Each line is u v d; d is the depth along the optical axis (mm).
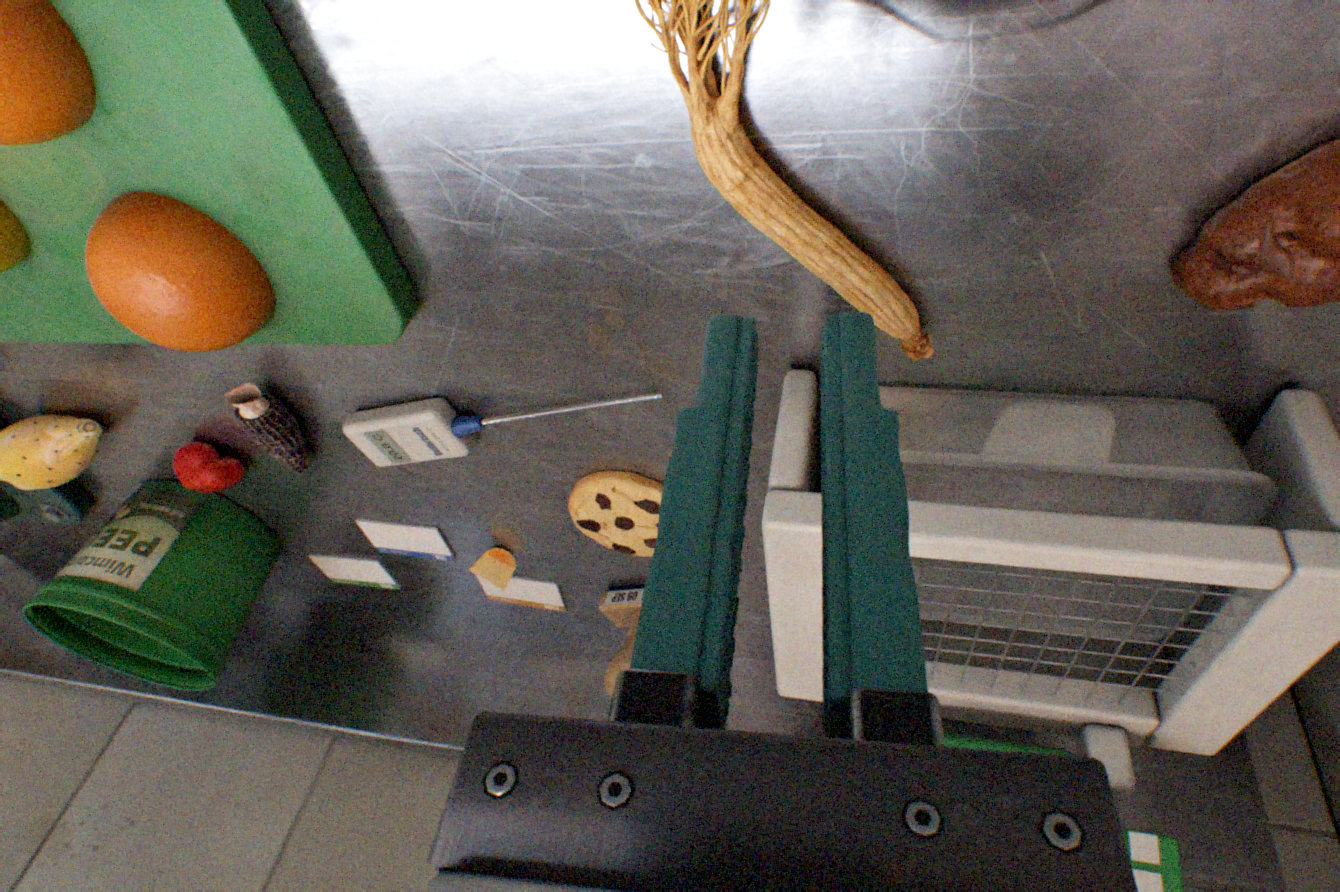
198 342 330
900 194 266
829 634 120
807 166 265
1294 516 273
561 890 88
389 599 623
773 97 249
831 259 272
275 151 283
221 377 432
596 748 100
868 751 95
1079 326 293
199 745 625
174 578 499
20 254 349
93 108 285
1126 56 220
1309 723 515
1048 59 225
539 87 263
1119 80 225
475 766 100
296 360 407
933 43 228
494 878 90
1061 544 258
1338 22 204
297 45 269
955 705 362
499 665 595
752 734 99
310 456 478
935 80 236
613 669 479
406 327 348
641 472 421
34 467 475
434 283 343
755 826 91
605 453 414
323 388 421
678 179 279
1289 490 278
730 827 91
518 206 302
